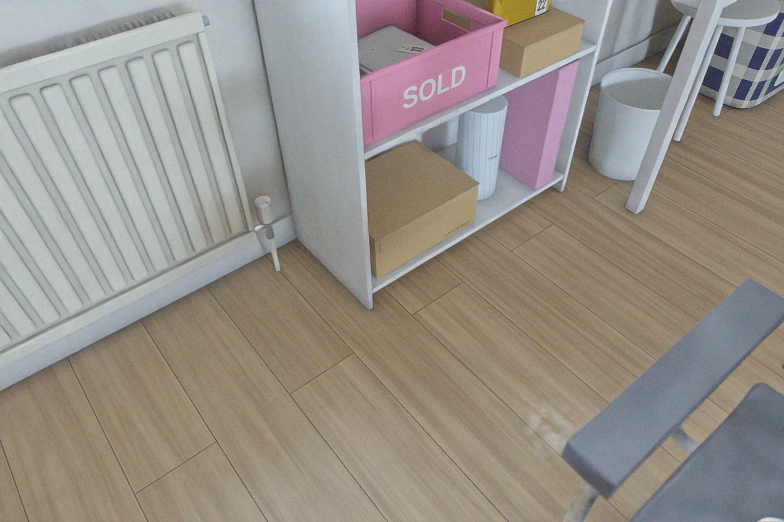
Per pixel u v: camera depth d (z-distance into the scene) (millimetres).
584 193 1885
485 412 1342
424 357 1450
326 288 1612
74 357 1460
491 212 1720
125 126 1133
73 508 1199
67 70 1009
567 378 1403
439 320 1530
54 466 1263
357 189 1266
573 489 1216
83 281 1270
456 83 1287
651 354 1449
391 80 1158
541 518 1176
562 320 1526
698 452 757
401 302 1574
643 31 2392
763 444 763
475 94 1354
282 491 1220
